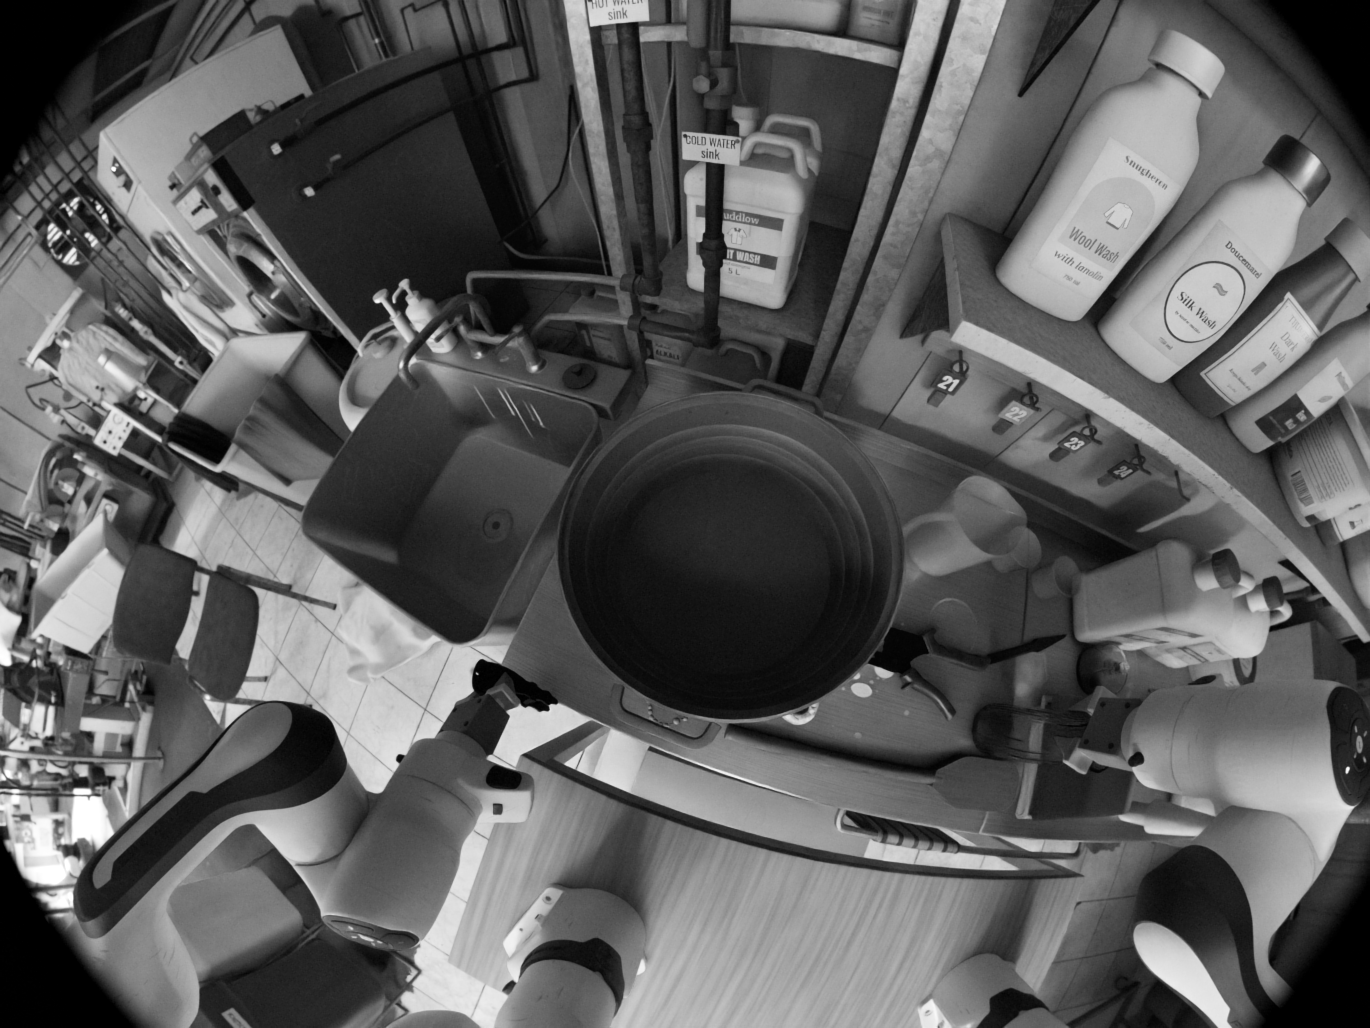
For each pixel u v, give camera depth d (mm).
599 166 412
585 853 399
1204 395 187
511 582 558
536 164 1514
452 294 1510
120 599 528
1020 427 495
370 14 606
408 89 754
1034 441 503
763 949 338
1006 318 222
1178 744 129
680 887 382
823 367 622
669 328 564
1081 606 479
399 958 727
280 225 665
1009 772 395
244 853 781
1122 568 412
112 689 918
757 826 879
